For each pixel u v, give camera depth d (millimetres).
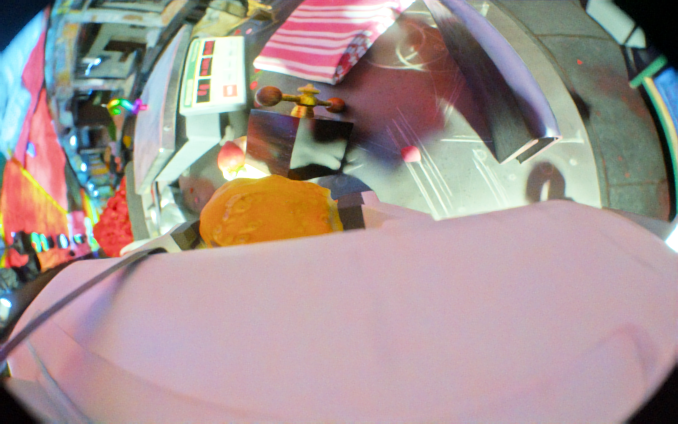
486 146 134
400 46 141
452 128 145
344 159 207
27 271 582
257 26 235
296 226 73
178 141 240
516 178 126
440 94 141
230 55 227
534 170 116
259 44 240
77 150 2738
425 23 116
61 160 2587
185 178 453
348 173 208
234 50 228
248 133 174
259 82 253
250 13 185
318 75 180
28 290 621
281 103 237
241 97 245
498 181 135
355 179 205
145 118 264
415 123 161
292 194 81
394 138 175
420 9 108
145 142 257
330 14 152
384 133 179
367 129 186
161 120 193
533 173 117
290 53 195
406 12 118
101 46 1390
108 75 2009
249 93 269
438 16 62
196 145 272
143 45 2531
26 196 968
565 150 95
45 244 1023
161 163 238
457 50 84
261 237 69
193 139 248
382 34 144
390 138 177
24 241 550
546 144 57
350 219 76
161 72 211
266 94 124
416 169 171
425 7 104
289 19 175
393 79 158
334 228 89
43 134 1237
